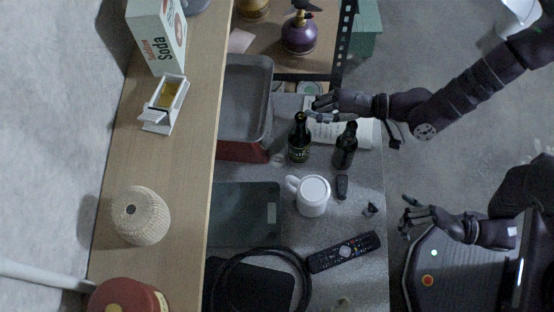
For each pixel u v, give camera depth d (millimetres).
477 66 763
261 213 1094
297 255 1056
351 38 2178
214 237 1070
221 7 732
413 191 2021
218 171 1163
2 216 374
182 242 567
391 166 2076
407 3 2504
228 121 998
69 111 505
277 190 1118
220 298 1023
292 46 1190
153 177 606
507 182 730
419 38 2392
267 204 1103
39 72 433
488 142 2117
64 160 497
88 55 548
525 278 899
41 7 424
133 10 542
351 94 916
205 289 1033
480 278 1597
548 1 2378
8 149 383
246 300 1020
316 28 1187
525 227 983
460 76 792
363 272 1045
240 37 1251
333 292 1027
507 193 735
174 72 667
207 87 665
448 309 1555
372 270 1046
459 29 2420
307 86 1492
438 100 813
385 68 2309
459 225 923
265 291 1029
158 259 558
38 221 439
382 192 1129
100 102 594
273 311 1009
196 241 567
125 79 676
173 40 615
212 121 640
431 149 2108
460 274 1607
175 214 583
